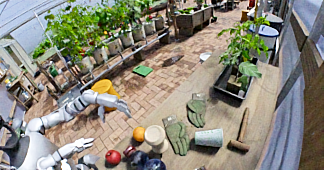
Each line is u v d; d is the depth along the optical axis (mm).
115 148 541
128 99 2001
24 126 1633
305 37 411
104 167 474
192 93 696
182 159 448
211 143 423
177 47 2967
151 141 364
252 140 416
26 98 2442
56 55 5830
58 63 4581
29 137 345
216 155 423
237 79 592
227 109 563
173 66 2408
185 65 2350
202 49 2669
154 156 482
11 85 2042
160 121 608
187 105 624
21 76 2313
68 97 1950
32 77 4509
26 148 301
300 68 485
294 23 655
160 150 430
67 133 1700
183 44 3028
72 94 1988
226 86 626
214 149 444
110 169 464
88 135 1612
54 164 296
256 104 531
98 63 2200
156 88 2053
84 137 1596
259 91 581
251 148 394
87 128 1713
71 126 1798
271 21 917
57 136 1681
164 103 688
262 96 552
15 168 235
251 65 478
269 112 475
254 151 381
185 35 3434
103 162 493
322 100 180
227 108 567
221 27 3499
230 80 597
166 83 2088
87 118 1867
